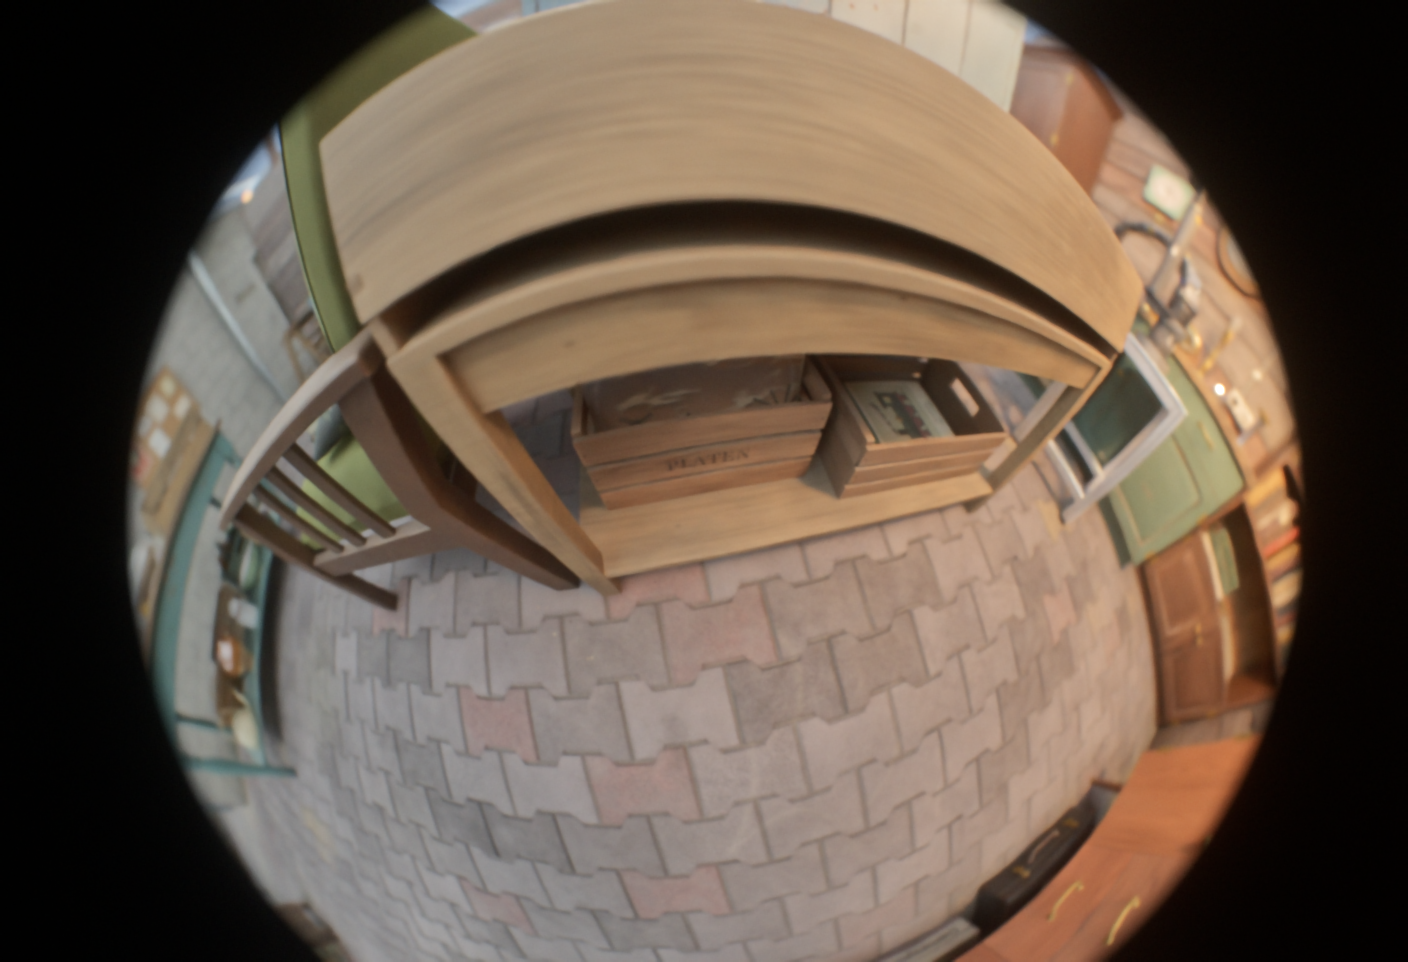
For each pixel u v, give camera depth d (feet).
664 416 1.590
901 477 1.847
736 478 1.866
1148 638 1.396
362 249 0.175
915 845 1.173
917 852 1.133
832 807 1.426
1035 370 0.837
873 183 0.329
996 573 2.091
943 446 1.588
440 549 1.309
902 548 2.209
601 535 1.825
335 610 1.775
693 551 1.788
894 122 0.199
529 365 0.607
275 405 2.681
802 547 2.226
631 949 0.751
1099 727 1.166
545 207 0.305
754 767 1.588
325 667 1.460
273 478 0.424
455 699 1.648
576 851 1.227
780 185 0.346
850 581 2.109
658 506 1.907
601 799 1.452
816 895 1.066
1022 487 2.493
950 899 0.760
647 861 1.242
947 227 0.382
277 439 0.296
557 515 1.184
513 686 1.768
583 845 1.260
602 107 0.178
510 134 0.164
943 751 1.520
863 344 0.741
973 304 0.566
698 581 2.119
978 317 0.637
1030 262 0.395
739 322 0.646
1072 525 2.294
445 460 1.319
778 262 0.493
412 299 0.404
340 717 1.254
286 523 2.225
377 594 1.681
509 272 0.517
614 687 1.803
